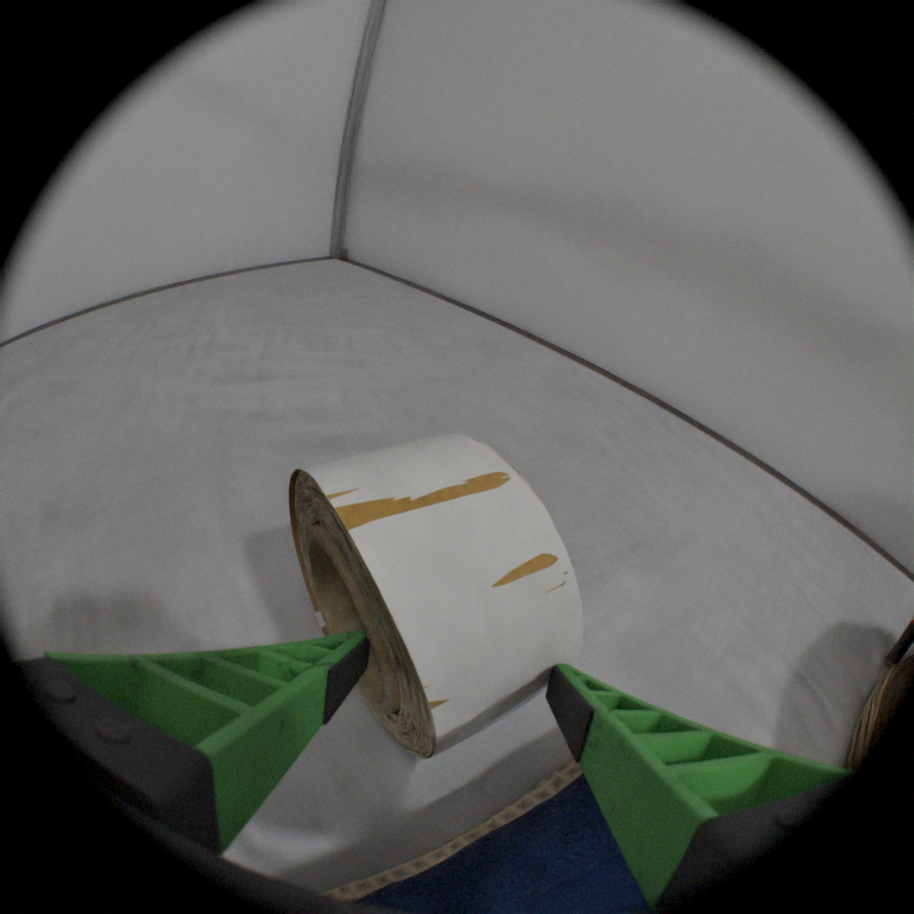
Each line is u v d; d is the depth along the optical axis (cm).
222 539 21.6
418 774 14.1
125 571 18.0
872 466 30.4
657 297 42.5
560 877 7.5
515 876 7.8
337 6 43.0
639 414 42.2
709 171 32.7
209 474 25.4
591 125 38.7
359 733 15.1
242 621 18.1
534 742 15.9
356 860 10.5
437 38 44.7
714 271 37.0
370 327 48.6
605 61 33.3
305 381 36.6
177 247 53.9
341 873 9.9
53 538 17.6
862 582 26.2
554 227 47.5
